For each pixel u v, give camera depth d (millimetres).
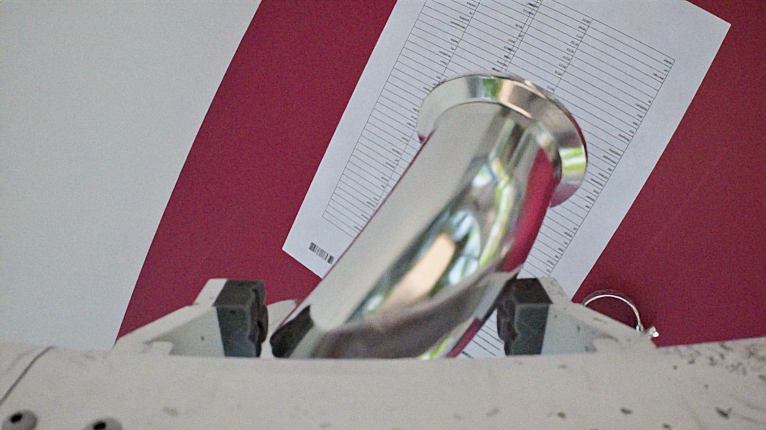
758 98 360
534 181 113
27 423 61
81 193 508
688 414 66
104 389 72
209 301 117
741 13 356
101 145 492
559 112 116
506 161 111
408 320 102
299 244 562
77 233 537
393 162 504
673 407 68
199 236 627
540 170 115
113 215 572
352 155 523
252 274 596
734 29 361
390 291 103
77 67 410
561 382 75
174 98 540
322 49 525
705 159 385
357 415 69
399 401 72
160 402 70
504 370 79
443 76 473
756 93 360
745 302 380
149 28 451
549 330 117
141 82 486
